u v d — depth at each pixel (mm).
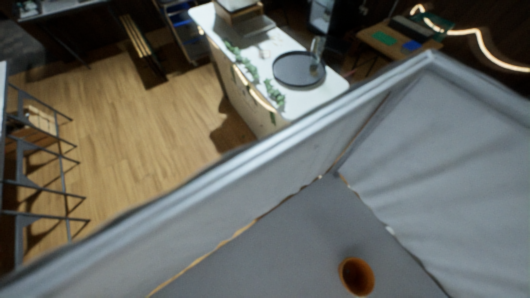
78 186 1873
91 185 1877
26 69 2798
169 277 761
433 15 2010
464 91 358
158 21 3248
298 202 972
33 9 2151
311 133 289
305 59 1153
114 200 1799
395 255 849
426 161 546
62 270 206
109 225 232
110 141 2141
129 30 2579
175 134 2183
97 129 2228
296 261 840
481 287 615
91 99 2477
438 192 567
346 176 1008
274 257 848
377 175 760
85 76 2709
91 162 2007
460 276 668
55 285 194
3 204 1788
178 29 2300
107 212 1743
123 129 2225
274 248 867
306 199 980
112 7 2798
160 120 2290
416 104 483
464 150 447
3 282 198
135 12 2988
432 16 2021
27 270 209
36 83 2641
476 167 438
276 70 1103
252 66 1084
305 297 775
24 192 1846
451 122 436
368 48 2979
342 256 848
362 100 321
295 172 624
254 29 1298
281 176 533
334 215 938
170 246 471
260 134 1897
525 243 438
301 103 977
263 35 1299
